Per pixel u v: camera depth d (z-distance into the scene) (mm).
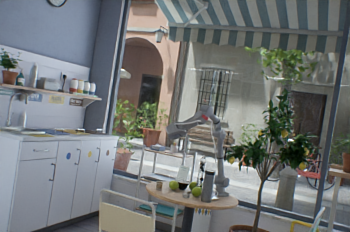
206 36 5636
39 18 3745
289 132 3057
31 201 3214
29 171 3142
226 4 4932
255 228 3318
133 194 4297
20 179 3064
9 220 3039
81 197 3853
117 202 4378
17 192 3055
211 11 5199
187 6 5262
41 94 3867
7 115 3404
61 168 3505
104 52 4547
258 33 5326
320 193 3549
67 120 4293
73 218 3883
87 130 4344
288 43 5143
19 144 3027
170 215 3734
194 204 2365
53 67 3967
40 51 3821
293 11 4695
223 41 5520
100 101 4541
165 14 5650
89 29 4471
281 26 5101
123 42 4531
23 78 3464
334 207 3326
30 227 3249
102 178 4154
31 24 3664
